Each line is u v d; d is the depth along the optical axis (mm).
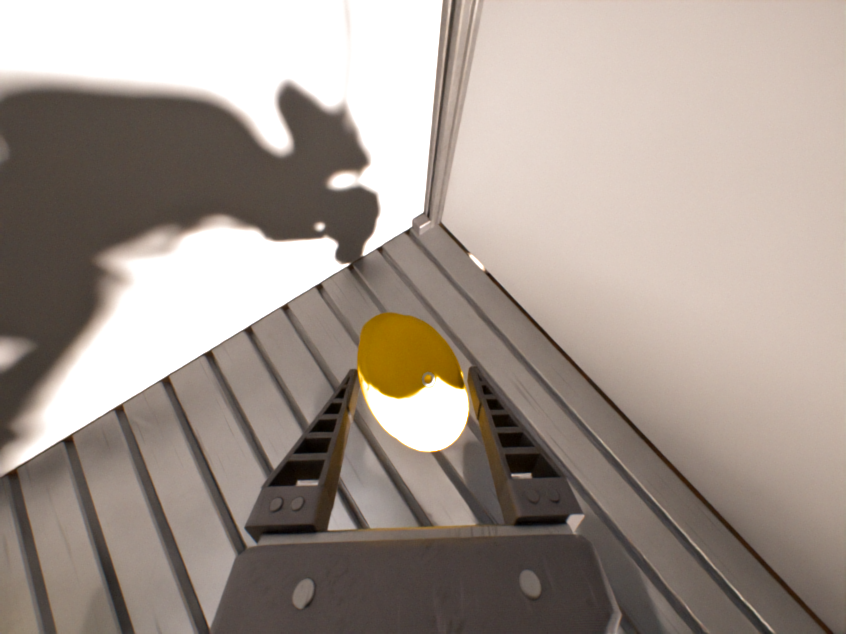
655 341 209
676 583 241
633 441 282
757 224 128
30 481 246
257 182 185
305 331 309
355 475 260
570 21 140
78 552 230
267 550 78
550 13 145
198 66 125
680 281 170
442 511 252
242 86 141
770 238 127
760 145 114
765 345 153
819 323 130
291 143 179
